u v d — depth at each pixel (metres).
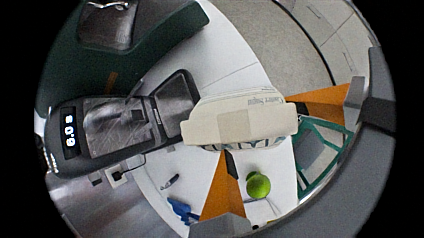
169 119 0.253
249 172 0.234
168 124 0.257
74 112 0.056
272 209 0.213
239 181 0.246
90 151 0.075
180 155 0.299
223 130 0.069
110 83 0.185
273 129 0.058
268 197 0.223
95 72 0.113
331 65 0.523
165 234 0.268
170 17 0.121
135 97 0.205
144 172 0.387
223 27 0.205
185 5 0.107
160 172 0.354
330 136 0.745
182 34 0.183
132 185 0.303
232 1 0.871
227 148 0.086
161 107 0.259
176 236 0.303
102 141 0.103
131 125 0.172
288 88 0.904
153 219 0.284
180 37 0.190
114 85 0.206
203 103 0.093
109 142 0.116
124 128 0.155
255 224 0.247
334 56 0.412
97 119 0.077
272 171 0.214
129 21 0.174
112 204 0.169
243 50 0.202
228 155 0.080
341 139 0.661
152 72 0.303
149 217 0.275
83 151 0.063
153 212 0.310
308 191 0.273
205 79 0.242
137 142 0.174
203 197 0.298
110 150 0.113
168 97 0.246
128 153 0.153
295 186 0.193
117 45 0.146
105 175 0.209
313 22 0.383
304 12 0.377
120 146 0.135
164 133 0.259
